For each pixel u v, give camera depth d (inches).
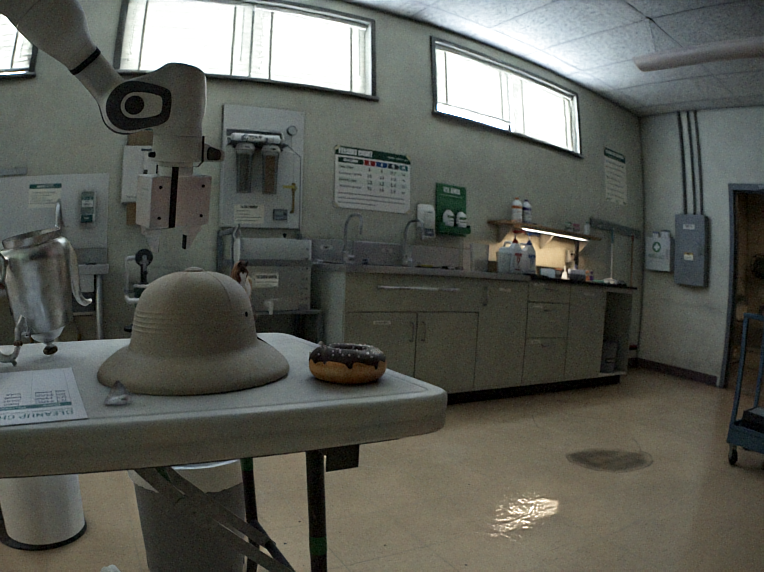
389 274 121.34
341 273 118.84
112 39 108.03
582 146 173.72
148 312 25.49
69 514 62.40
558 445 105.41
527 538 66.75
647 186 191.19
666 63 100.86
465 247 158.92
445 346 131.23
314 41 130.36
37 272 28.11
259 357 27.00
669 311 189.14
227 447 20.66
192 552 50.49
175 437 19.73
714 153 153.71
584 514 72.52
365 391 25.05
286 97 128.76
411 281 123.97
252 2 120.19
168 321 25.05
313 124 133.10
